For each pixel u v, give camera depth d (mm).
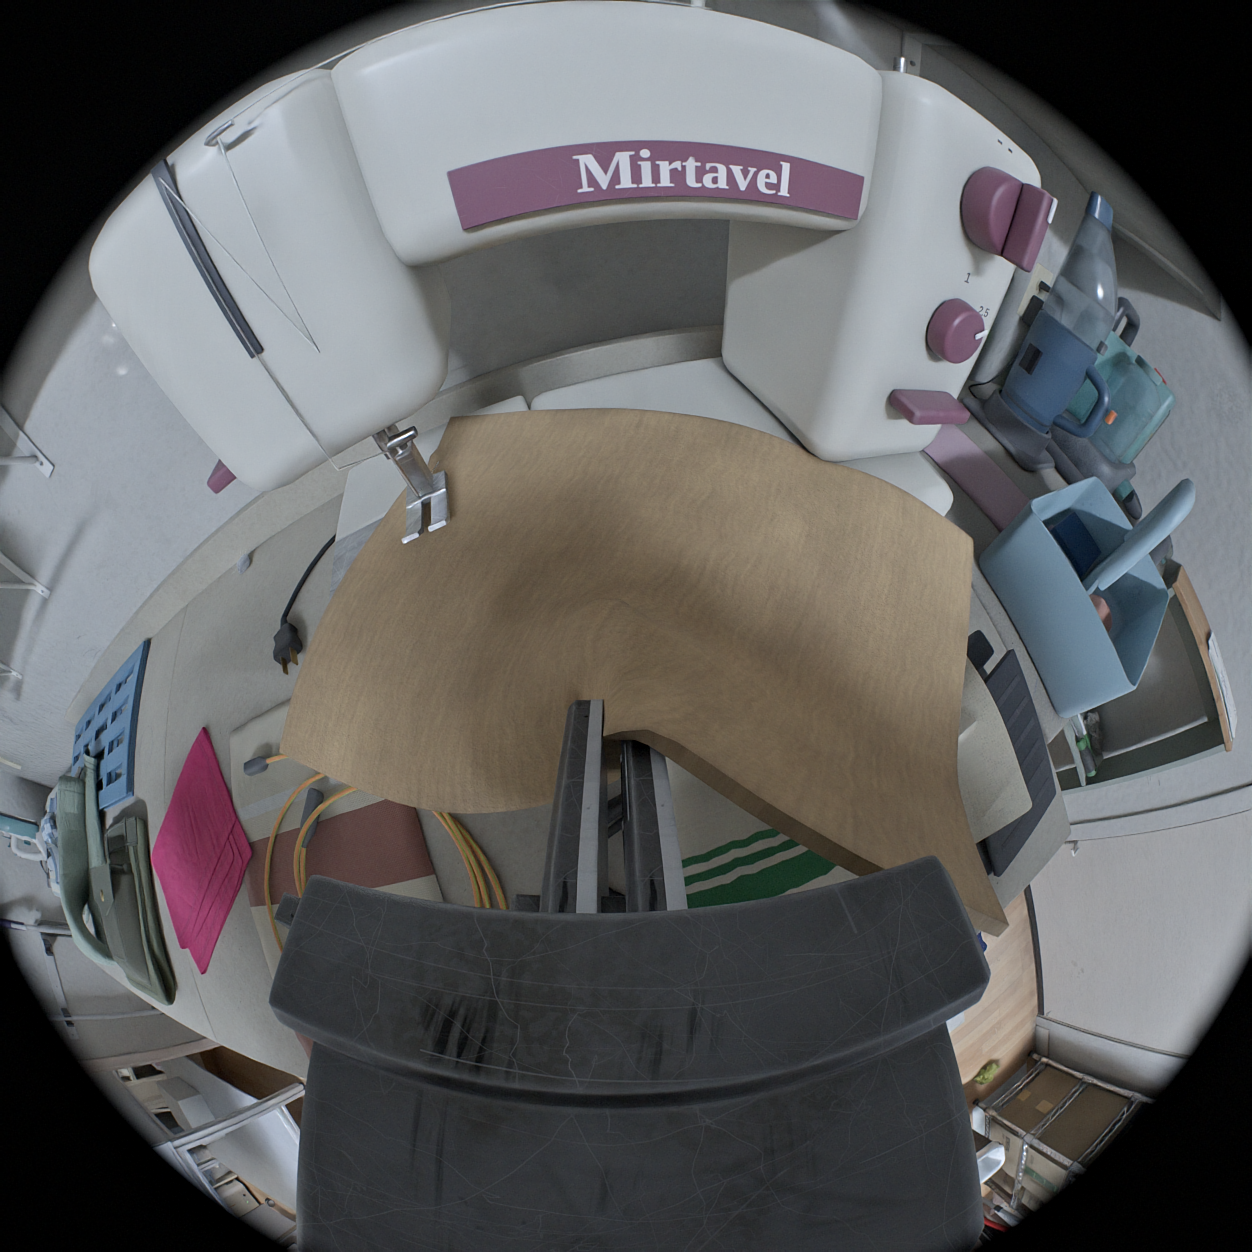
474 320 240
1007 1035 508
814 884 164
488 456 182
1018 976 622
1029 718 153
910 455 176
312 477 282
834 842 63
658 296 267
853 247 72
